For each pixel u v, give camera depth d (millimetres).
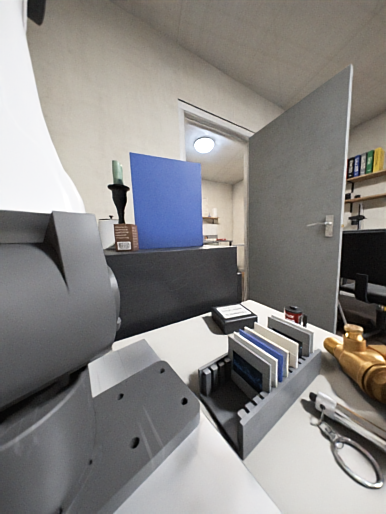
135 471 89
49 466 69
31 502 64
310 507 90
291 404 144
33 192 60
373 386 141
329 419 133
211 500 84
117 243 331
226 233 4344
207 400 149
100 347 69
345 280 1562
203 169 3306
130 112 1059
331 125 1044
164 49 1135
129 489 86
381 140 1957
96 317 62
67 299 56
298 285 1313
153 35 1092
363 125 2080
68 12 873
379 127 1962
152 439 104
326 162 1083
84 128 946
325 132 1074
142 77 1079
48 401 74
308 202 1197
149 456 95
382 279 1115
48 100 861
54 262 59
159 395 133
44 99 853
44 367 53
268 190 1471
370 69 1412
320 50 1253
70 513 73
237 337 169
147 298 294
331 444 117
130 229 329
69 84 898
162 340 247
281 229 1396
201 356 210
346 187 2278
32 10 124
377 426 116
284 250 1389
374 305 2007
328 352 210
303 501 93
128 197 1093
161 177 406
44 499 67
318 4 1003
